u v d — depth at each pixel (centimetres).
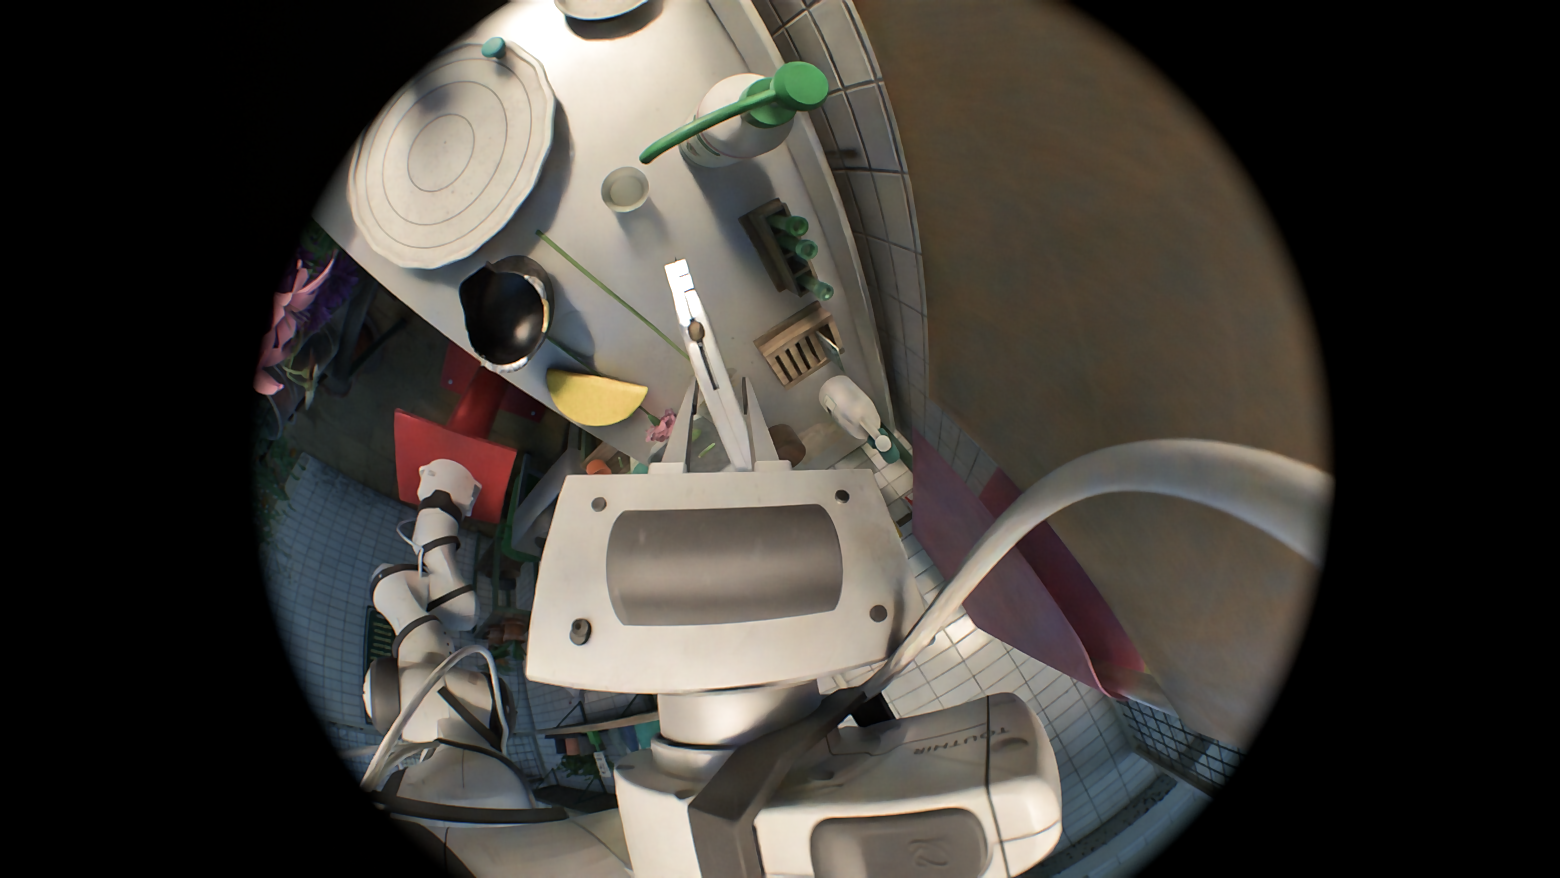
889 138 16.1
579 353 31.8
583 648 6.1
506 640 83.5
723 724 5.6
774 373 49.6
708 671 6.7
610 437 44.2
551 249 20.7
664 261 28.9
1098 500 6.0
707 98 9.8
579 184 17.1
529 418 103.7
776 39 9.8
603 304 29.0
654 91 12.3
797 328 43.0
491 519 59.1
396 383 50.1
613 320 31.2
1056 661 14.0
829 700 7.6
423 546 28.2
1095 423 5.0
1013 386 7.6
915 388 54.3
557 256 21.7
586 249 23.1
